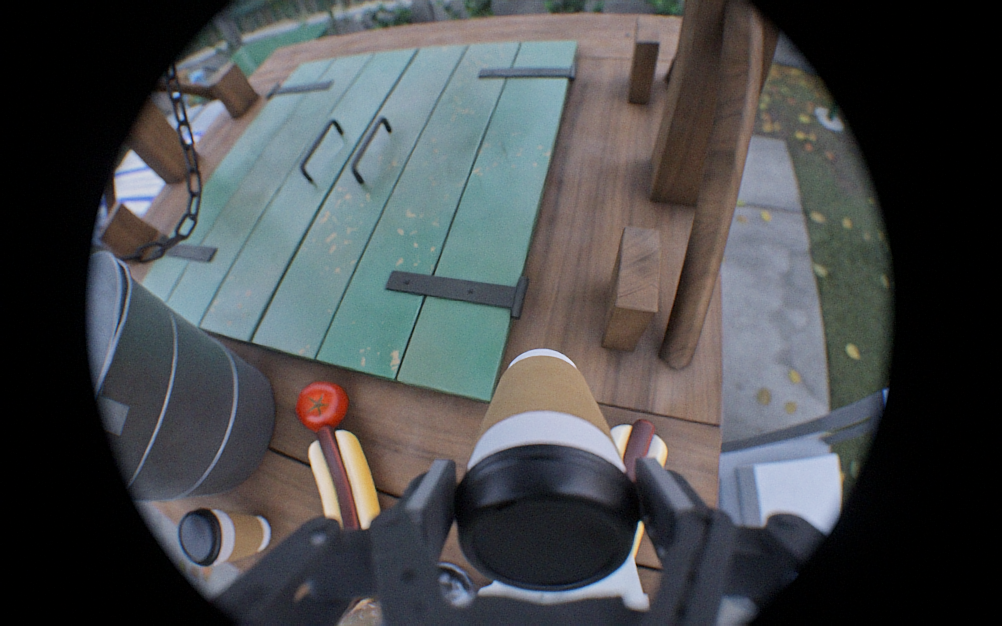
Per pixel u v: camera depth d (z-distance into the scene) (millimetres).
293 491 429
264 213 641
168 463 305
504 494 100
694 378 408
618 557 107
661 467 112
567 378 160
